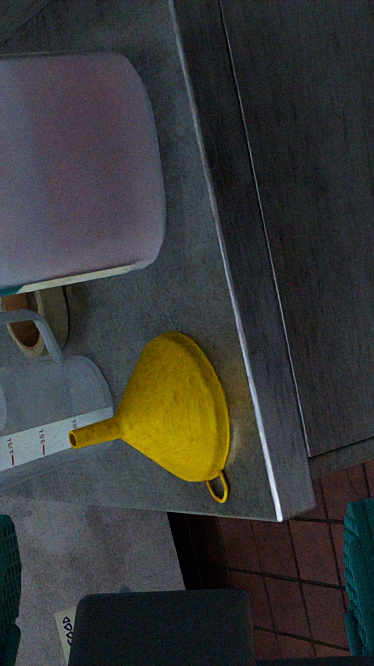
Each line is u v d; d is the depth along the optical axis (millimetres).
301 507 798
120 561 2430
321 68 761
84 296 918
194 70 703
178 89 711
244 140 732
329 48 763
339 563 2251
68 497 1096
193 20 698
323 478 2195
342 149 781
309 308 780
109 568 2416
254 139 736
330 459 825
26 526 2286
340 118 776
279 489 784
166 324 824
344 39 770
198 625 178
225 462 819
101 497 1030
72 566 2361
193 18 698
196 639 175
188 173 734
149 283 824
